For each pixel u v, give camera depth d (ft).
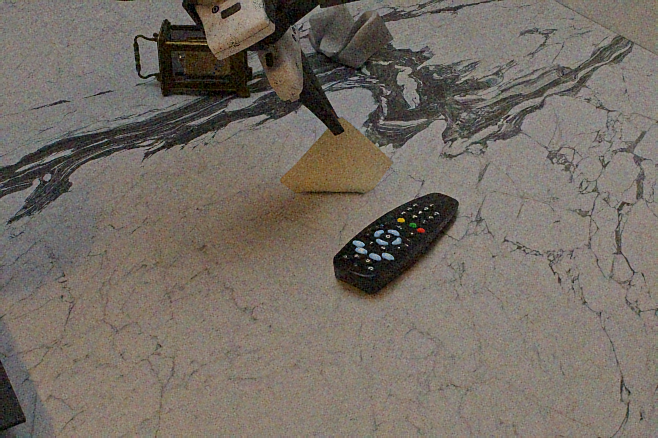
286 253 3.493
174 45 4.288
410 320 3.211
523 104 4.403
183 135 4.146
